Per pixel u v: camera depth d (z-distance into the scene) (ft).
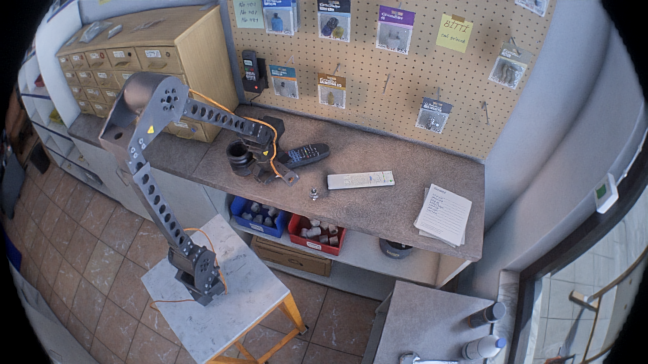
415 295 3.490
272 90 3.553
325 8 2.217
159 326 4.834
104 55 2.644
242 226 4.423
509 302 3.291
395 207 3.053
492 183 3.706
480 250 2.775
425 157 3.421
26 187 6.493
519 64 1.991
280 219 4.099
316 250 4.241
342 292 5.432
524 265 3.341
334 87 2.907
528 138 2.911
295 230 4.345
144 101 1.179
